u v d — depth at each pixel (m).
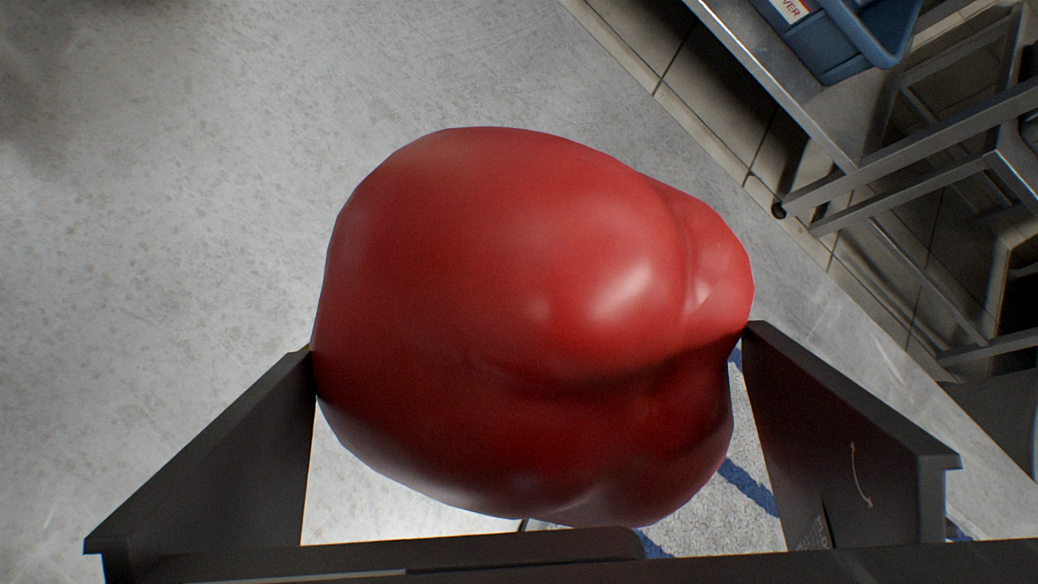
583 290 0.134
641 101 0.499
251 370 0.329
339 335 0.158
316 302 0.352
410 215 0.148
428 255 0.142
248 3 0.379
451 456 0.142
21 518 0.276
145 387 0.307
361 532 0.333
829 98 1.861
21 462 0.281
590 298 0.134
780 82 1.780
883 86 2.000
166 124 0.342
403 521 0.343
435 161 0.154
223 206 0.344
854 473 0.111
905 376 0.554
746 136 2.068
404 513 0.344
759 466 0.453
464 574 0.079
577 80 0.476
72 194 0.315
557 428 0.139
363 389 0.153
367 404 0.152
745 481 0.445
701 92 2.027
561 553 0.089
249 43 0.373
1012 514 0.569
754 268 0.507
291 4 0.391
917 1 1.870
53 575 0.276
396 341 0.147
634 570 0.077
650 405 0.149
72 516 0.283
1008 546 0.077
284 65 0.379
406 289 0.145
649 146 0.491
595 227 0.136
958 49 2.135
